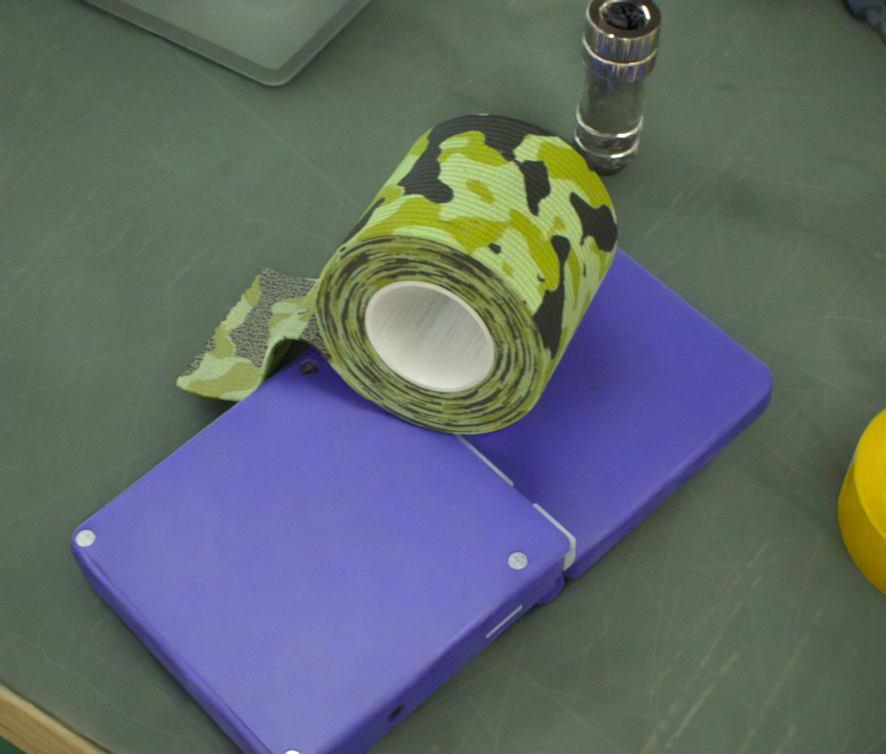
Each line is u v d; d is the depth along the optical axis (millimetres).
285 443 409
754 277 471
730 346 432
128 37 522
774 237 480
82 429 435
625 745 388
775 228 482
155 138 496
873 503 406
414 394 402
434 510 397
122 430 435
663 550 419
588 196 401
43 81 510
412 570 389
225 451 409
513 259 374
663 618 407
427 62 518
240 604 387
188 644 382
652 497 411
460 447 406
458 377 399
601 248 404
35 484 425
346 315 395
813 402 447
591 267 399
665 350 432
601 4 454
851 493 413
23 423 436
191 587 390
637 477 413
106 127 499
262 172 489
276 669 378
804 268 474
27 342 451
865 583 414
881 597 412
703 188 491
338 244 474
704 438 418
